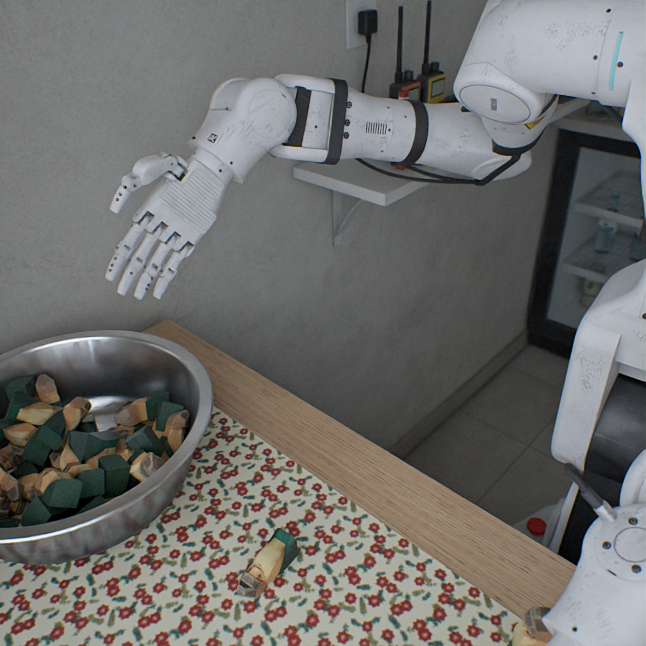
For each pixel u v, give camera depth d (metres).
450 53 1.412
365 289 1.506
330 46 1.135
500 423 2.114
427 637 0.588
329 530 0.693
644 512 0.450
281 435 0.820
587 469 0.784
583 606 0.429
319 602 0.622
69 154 0.853
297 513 0.713
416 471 0.761
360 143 0.799
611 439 0.737
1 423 0.782
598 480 0.780
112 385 0.860
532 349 2.452
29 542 0.605
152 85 0.906
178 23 0.901
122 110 0.886
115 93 0.870
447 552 0.665
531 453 1.996
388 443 1.905
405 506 0.718
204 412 0.702
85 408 0.767
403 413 1.906
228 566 0.659
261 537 0.688
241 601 0.625
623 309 0.653
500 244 1.977
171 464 0.638
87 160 0.875
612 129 1.802
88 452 0.705
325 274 1.369
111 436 0.710
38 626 0.611
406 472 0.760
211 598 0.629
